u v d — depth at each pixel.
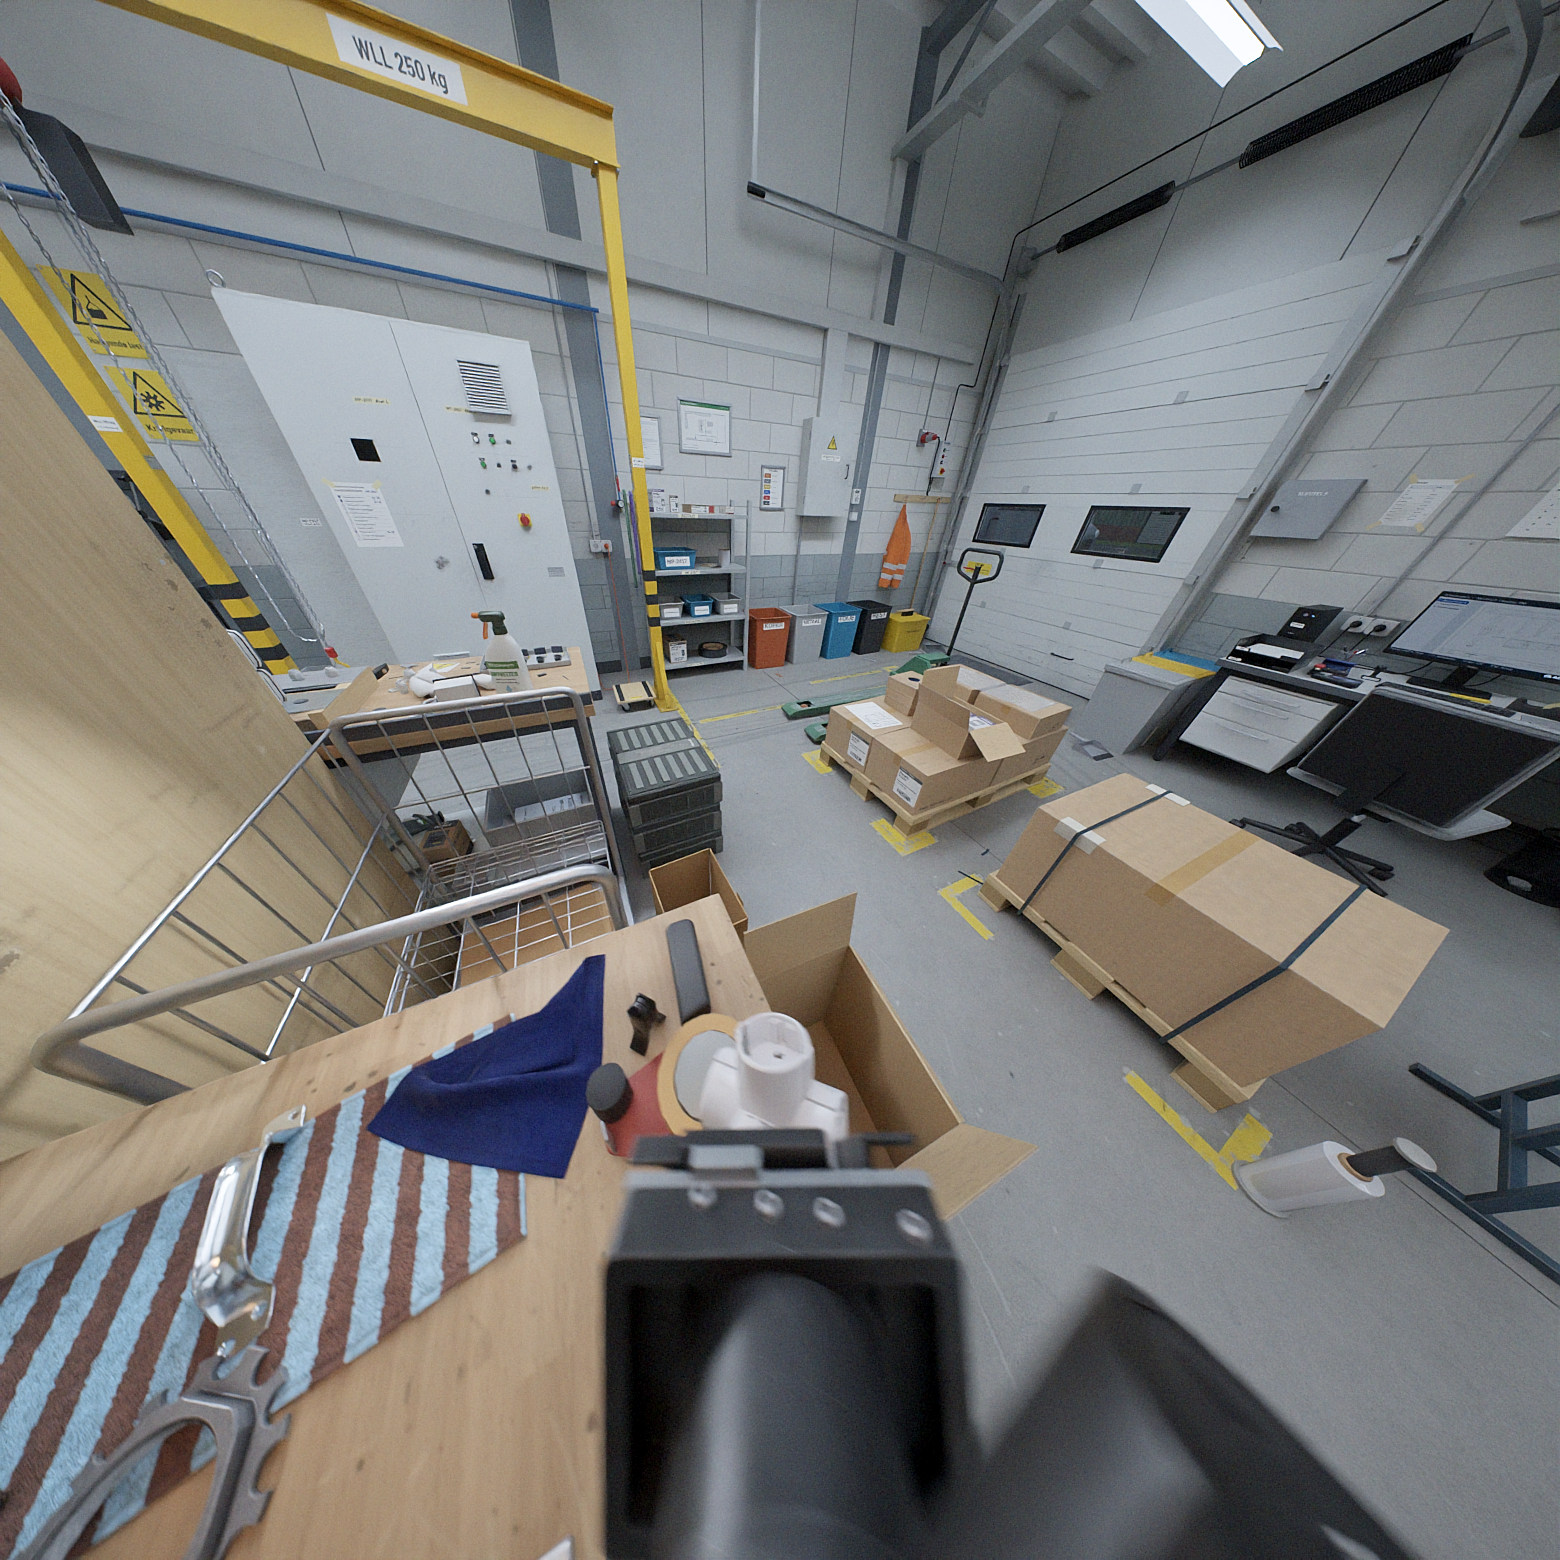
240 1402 0.257
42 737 0.468
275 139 1.744
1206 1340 0.790
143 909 0.526
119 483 1.851
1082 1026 1.268
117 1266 0.306
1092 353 2.998
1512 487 1.822
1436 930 1.005
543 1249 0.322
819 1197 0.116
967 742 1.817
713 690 3.413
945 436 3.832
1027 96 2.772
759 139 2.347
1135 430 2.872
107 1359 0.274
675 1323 0.113
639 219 2.311
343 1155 0.361
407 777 1.386
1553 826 1.894
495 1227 0.329
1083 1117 1.077
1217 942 1.014
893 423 3.584
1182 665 2.663
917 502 4.129
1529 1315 0.828
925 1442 0.109
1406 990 0.872
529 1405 0.267
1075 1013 1.300
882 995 0.904
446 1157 0.361
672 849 1.674
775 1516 0.066
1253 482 2.446
